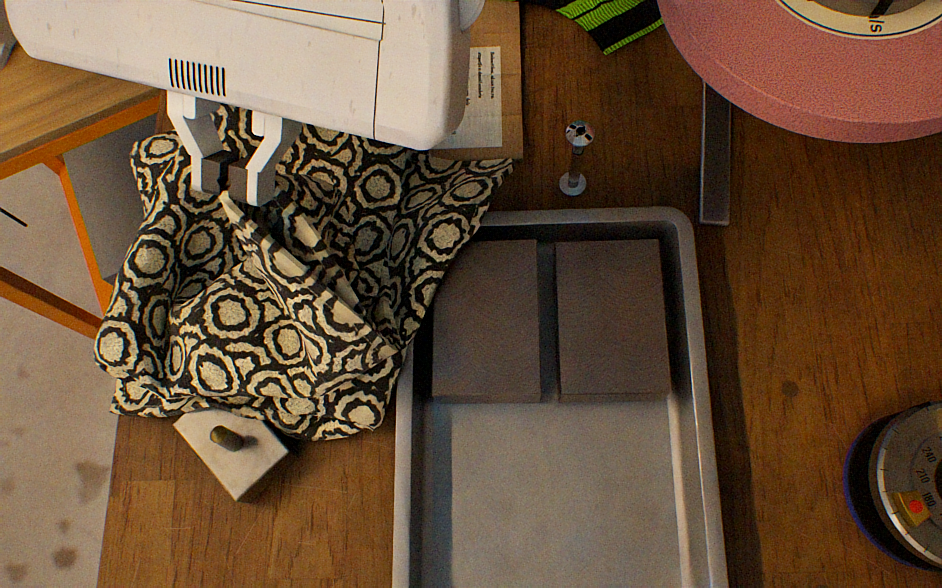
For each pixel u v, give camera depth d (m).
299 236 0.370
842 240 0.460
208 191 0.351
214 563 0.429
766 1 0.378
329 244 0.441
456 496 0.427
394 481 0.407
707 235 0.466
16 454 1.330
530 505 0.423
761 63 0.368
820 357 0.440
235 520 0.435
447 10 0.284
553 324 0.452
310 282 0.360
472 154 0.487
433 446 0.436
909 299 0.446
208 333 0.402
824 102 0.360
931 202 0.463
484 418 0.439
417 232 0.430
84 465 1.316
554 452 0.430
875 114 0.356
